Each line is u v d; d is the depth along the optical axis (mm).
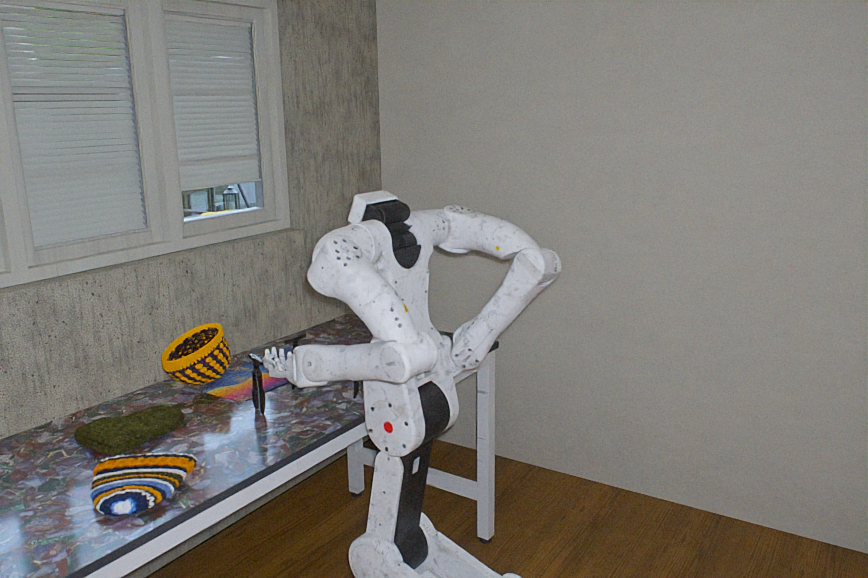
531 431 3520
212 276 2858
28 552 1500
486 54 3245
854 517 2823
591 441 3360
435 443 3792
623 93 2961
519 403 3524
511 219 3346
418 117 3499
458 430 3753
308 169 3239
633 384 3194
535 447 3527
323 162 3315
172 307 2718
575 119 3090
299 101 3144
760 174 2752
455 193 3475
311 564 2813
